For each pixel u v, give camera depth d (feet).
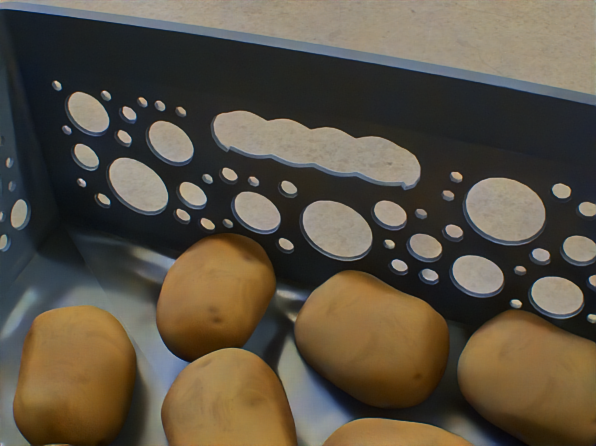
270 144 2.191
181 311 1.600
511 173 1.467
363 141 2.176
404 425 1.414
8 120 1.781
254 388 1.471
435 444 1.369
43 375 1.507
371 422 1.413
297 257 1.800
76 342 1.552
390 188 1.590
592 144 1.374
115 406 1.528
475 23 2.529
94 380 1.515
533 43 2.441
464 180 1.515
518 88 1.369
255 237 1.809
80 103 2.375
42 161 1.914
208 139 1.684
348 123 1.532
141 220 1.914
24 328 1.800
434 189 1.553
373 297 1.580
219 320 1.596
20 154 1.840
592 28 2.486
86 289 1.869
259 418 1.435
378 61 1.442
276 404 1.476
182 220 1.871
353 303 1.575
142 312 1.814
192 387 1.481
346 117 1.526
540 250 1.880
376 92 1.475
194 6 2.697
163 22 1.577
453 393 1.622
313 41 2.508
